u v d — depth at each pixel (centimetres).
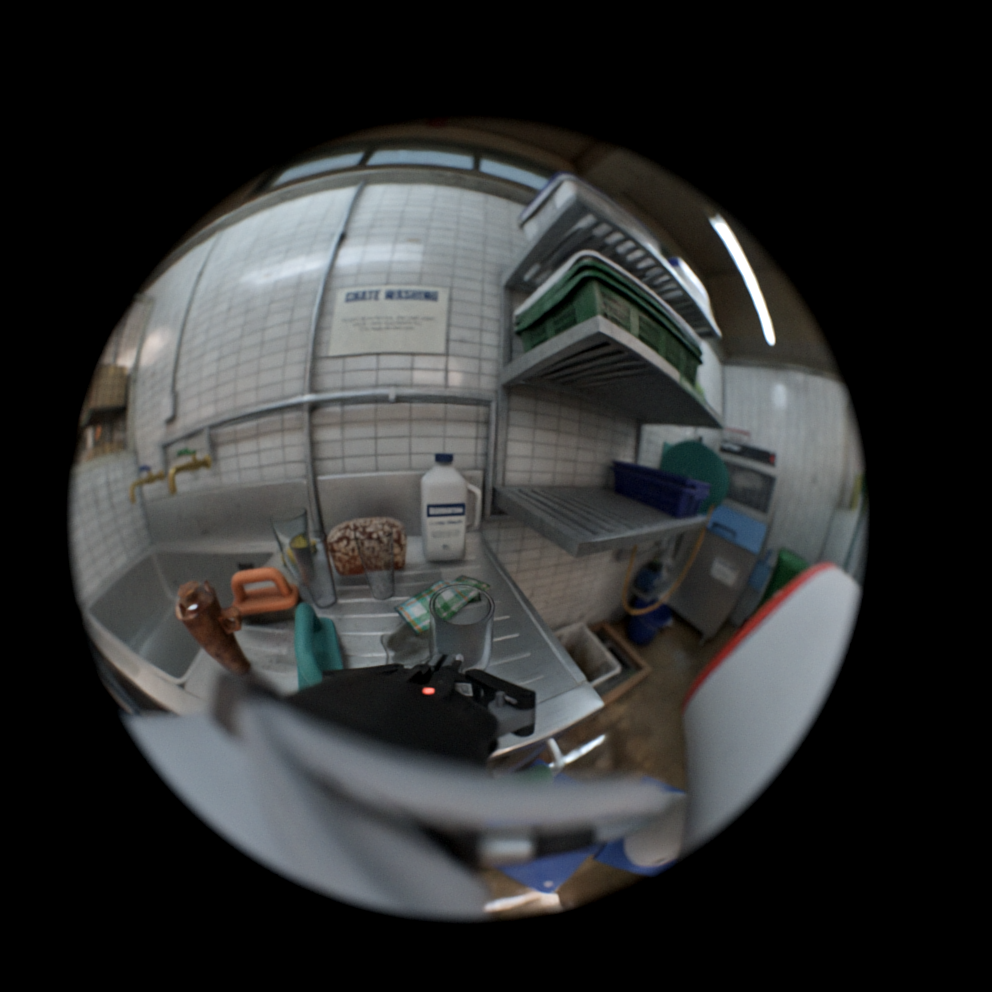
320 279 31.2
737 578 71.3
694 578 105.6
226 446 42.4
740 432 78.1
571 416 69.9
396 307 44.0
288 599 30.1
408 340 49.1
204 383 30.9
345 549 43.0
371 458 59.1
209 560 43.5
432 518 50.7
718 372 86.5
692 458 70.0
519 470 72.2
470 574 51.2
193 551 40.3
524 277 47.1
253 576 26.5
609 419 74.3
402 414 57.1
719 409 99.2
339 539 42.6
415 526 67.4
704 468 64.3
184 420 31.3
